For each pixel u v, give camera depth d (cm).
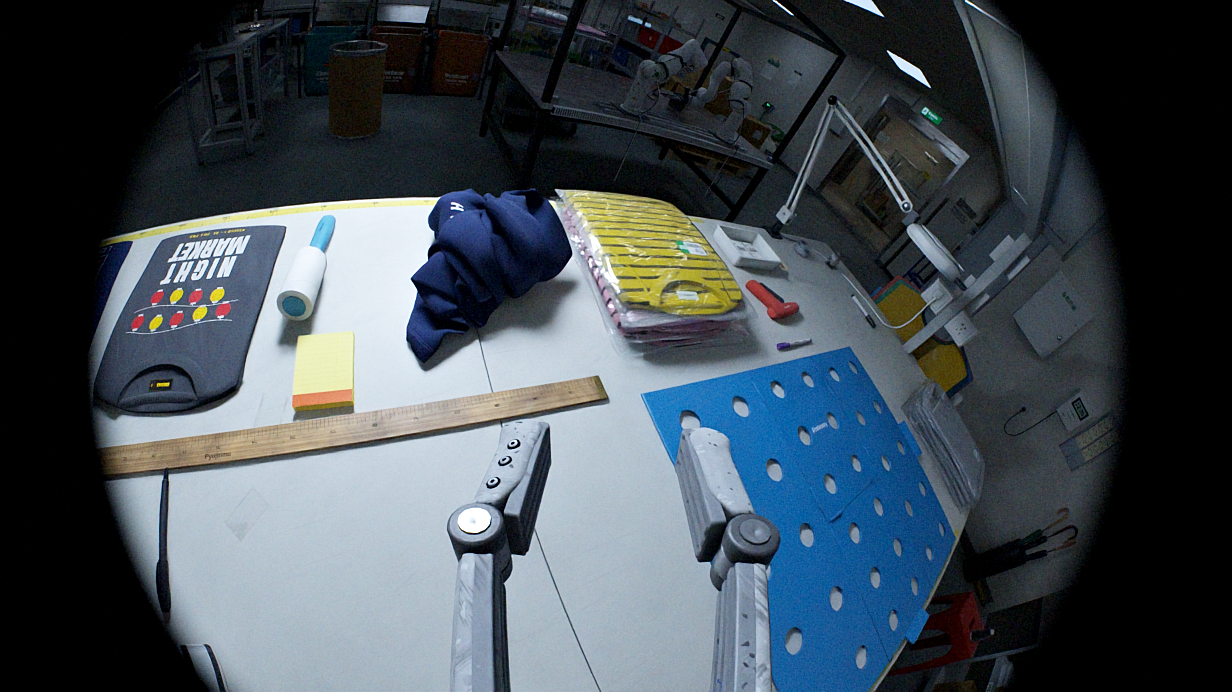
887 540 53.4
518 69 182.1
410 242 55.0
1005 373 167.2
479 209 55.0
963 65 176.4
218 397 29.2
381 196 179.2
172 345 27.6
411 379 42.3
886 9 191.8
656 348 60.9
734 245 86.5
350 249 49.6
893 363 97.5
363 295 46.1
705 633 36.2
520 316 54.5
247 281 37.3
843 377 77.7
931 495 66.6
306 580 25.0
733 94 195.6
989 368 177.7
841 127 471.2
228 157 150.7
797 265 106.4
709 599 39.0
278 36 195.8
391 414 38.3
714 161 387.6
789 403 64.4
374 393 39.3
